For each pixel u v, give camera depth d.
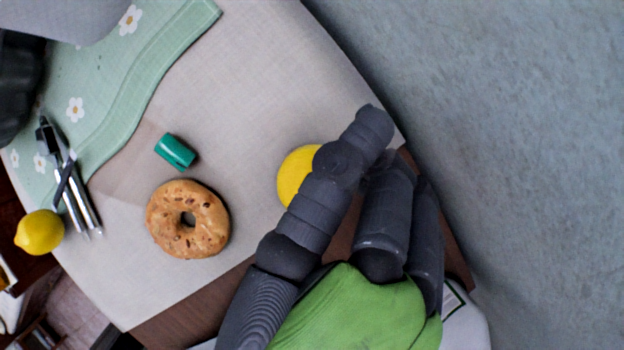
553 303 0.098
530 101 0.067
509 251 0.151
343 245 0.251
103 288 0.262
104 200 0.233
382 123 0.079
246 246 0.243
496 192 0.133
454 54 0.097
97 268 0.254
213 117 0.214
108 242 0.244
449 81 0.116
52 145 0.202
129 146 0.219
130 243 0.243
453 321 0.193
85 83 0.202
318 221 0.072
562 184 0.067
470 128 0.125
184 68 0.204
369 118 0.081
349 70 0.207
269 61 0.203
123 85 0.204
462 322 0.184
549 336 0.110
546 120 0.063
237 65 0.204
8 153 0.218
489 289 0.251
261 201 0.229
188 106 0.212
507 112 0.085
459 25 0.080
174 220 0.217
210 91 0.209
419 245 0.074
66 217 0.239
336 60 0.205
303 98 0.210
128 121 0.211
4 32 0.100
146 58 0.199
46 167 0.223
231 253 0.244
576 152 0.053
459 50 0.091
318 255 0.073
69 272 0.263
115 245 0.244
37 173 0.225
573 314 0.072
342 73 0.207
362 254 0.063
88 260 0.251
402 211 0.072
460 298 0.210
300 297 0.062
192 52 0.201
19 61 0.137
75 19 0.138
